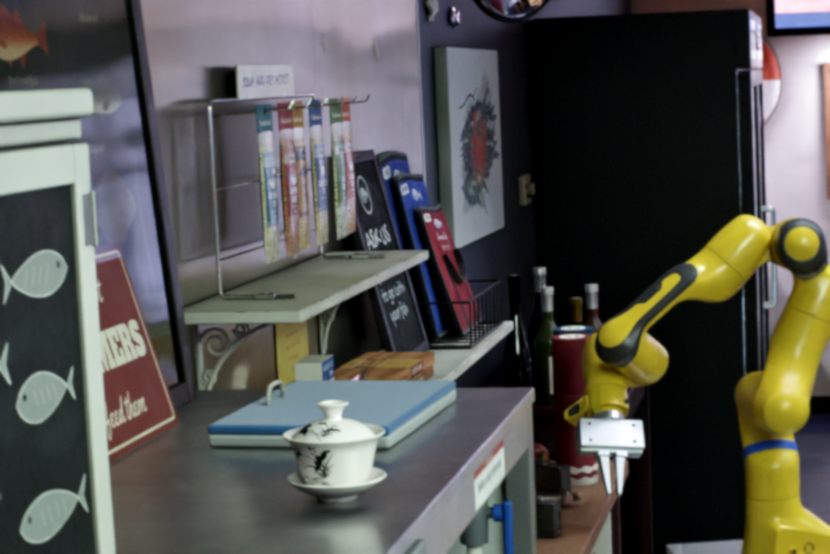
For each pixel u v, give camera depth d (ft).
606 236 20.221
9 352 4.814
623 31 19.926
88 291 5.304
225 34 9.897
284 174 9.654
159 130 8.881
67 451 5.172
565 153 20.208
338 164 10.630
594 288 15.662
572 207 20.261
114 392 7.243
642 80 19.945
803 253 11.985
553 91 20.157
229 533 5.824
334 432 6.128
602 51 19.997
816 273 12.096
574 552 11.674
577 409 12.445
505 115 18.642
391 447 7.097
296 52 11.238
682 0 31.150
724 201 19.914
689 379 20.213
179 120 9.163
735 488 20.246
